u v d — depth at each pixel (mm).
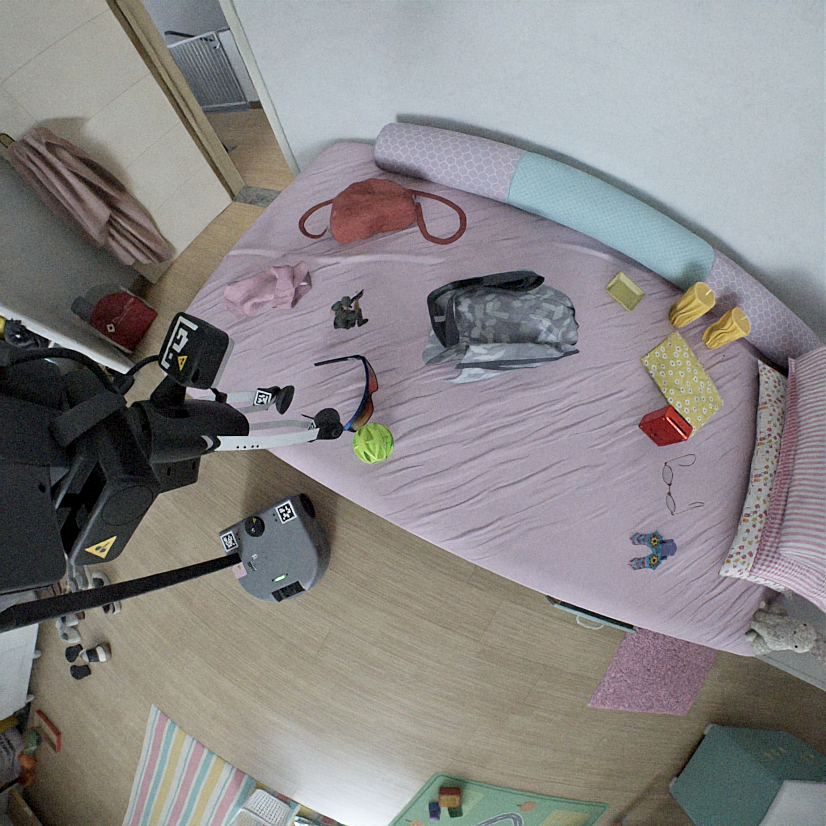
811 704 676
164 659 945
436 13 411
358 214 658
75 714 786
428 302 633
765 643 408
